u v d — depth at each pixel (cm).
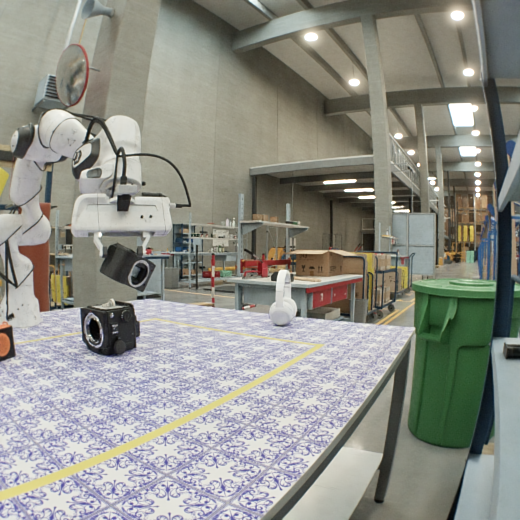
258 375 75.8
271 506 32.4
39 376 63.9
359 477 110.4
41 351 81.0
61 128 80.2
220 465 40.6
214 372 77.0
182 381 70.5
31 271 108.2
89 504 29.1
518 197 66.9
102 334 82.7
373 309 505.7
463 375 153.8
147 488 34.1
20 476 30.4
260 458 42.6
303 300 329.2
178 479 36.7
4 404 48.0
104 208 65.5
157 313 145.5
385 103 1067.7
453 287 157.9
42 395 55.1
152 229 68.8
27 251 207.0
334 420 53.7
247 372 77.6
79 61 246.0
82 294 301.1
